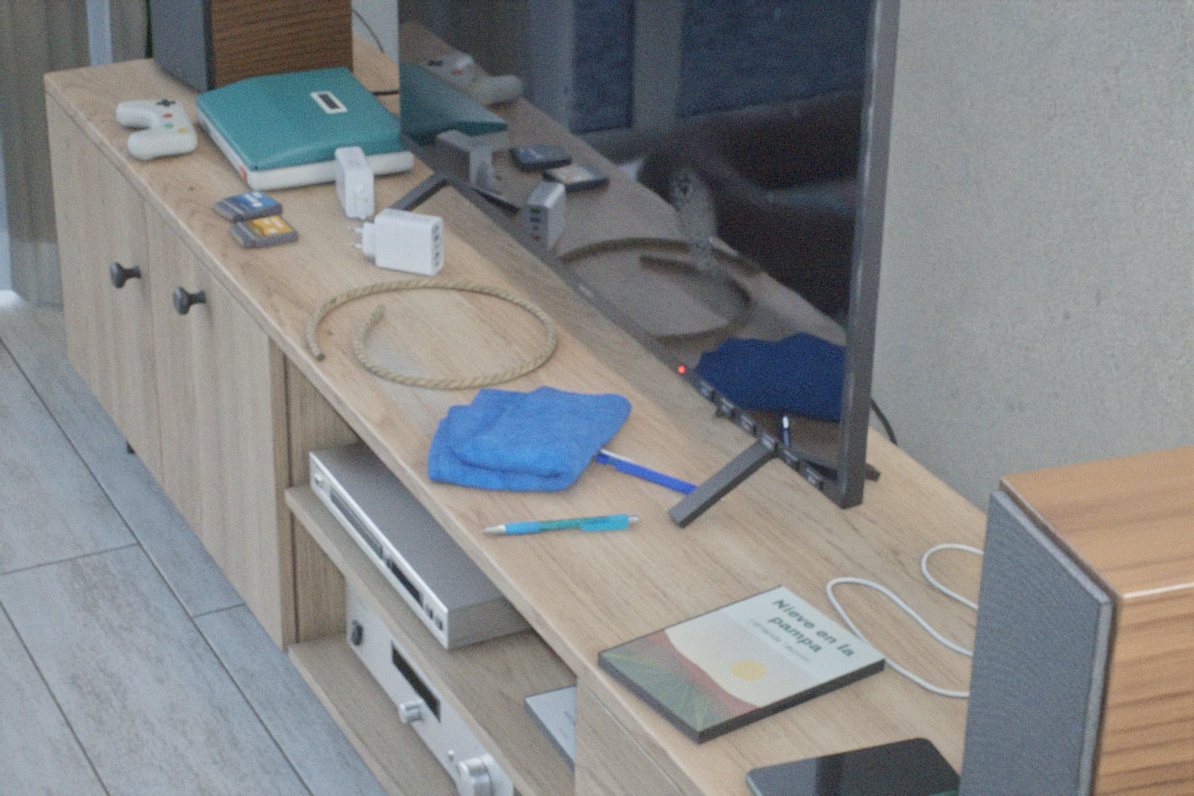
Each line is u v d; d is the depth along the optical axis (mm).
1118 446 2239
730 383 2277
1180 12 2048
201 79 3168
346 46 3249
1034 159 2269
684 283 2320
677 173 2290
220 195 2901
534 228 2604
